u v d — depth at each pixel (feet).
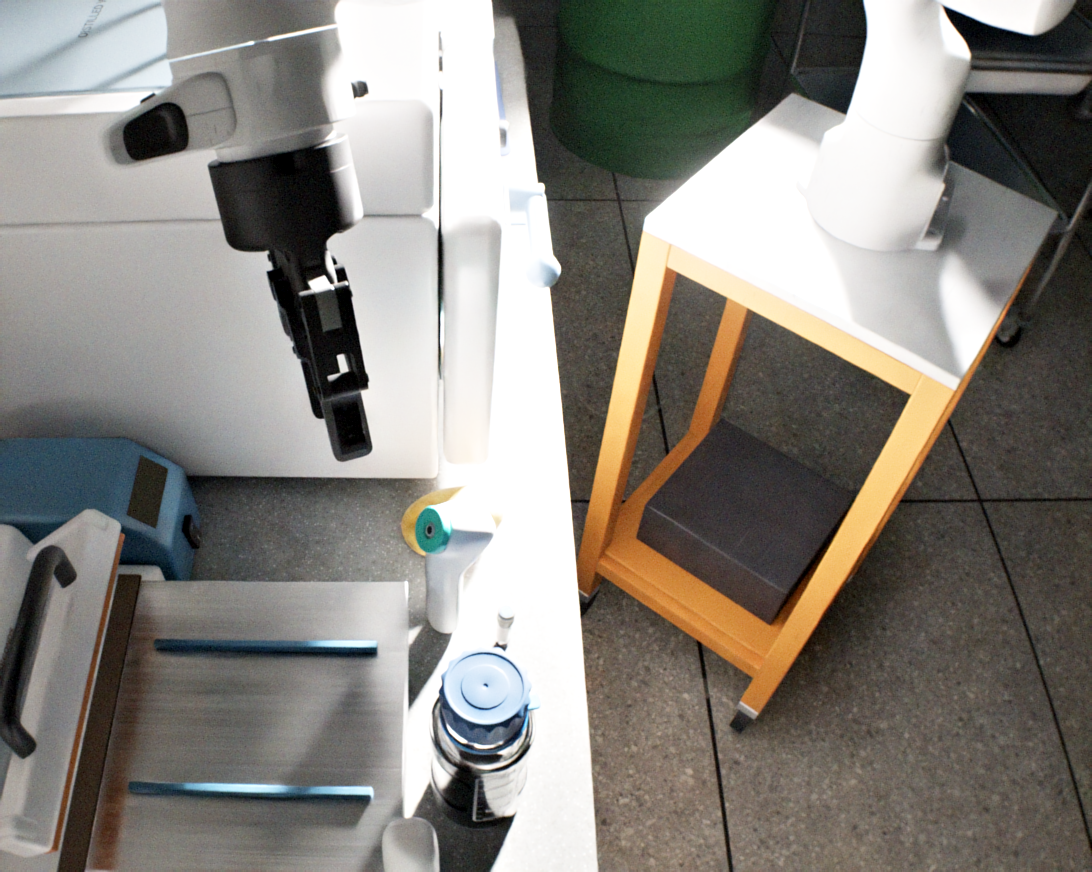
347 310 1.555
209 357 2.429
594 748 5.278
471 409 2.542
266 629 2.296
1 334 2.397
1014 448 6.453
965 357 3.072
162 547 2.409
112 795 2.044
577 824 2.183
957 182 3.703
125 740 2.126
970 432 6.569
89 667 2.009
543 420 2.980
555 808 2.211
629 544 5.287
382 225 2.088
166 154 1.519
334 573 2.662
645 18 7.504
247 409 2.575
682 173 8.563
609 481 4.757
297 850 1.953
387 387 2.483
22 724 1.905
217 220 2.110
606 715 5.401
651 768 5.181
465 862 2.141
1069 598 5.647
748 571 4.770
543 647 2.486
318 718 2.144
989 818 4.812
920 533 6.051
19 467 2.438
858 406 6.779
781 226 3.544
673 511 5.015
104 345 2.412
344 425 1.705
